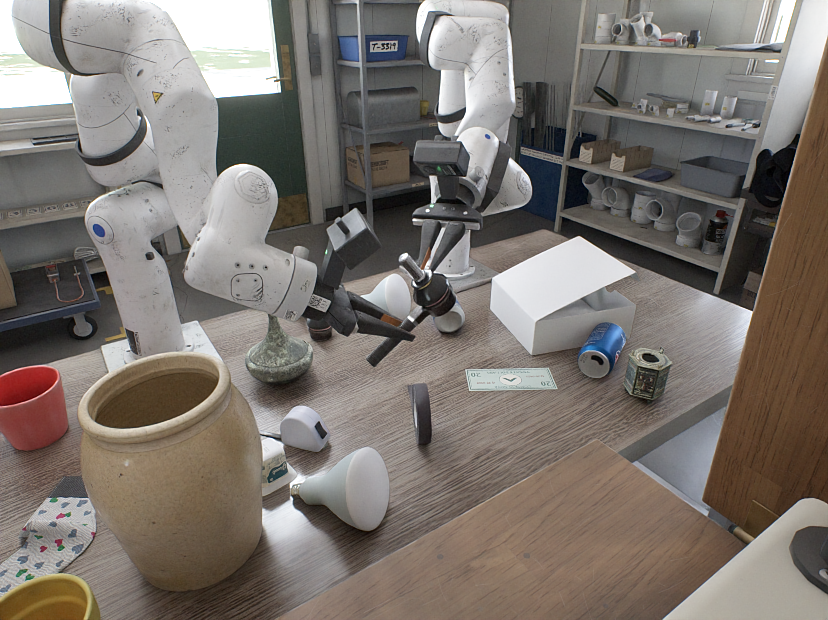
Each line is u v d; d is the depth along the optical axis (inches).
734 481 20.89
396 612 18.81
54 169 120.59
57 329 108.04
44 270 112.69
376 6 145.54
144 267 36.90
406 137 166.33
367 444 33.56
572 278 43.05
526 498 23.17
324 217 161.72
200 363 25.54
